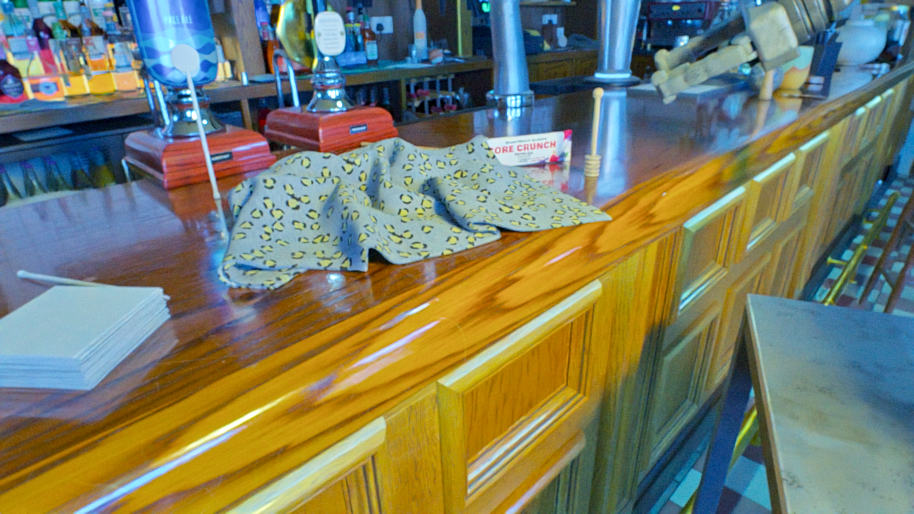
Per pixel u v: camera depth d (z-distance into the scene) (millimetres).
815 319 633
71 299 353
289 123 893
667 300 905
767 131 900
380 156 601
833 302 1963
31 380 299
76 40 1918
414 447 571
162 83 683
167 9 654
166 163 672
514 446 724
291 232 479
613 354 879
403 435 550
